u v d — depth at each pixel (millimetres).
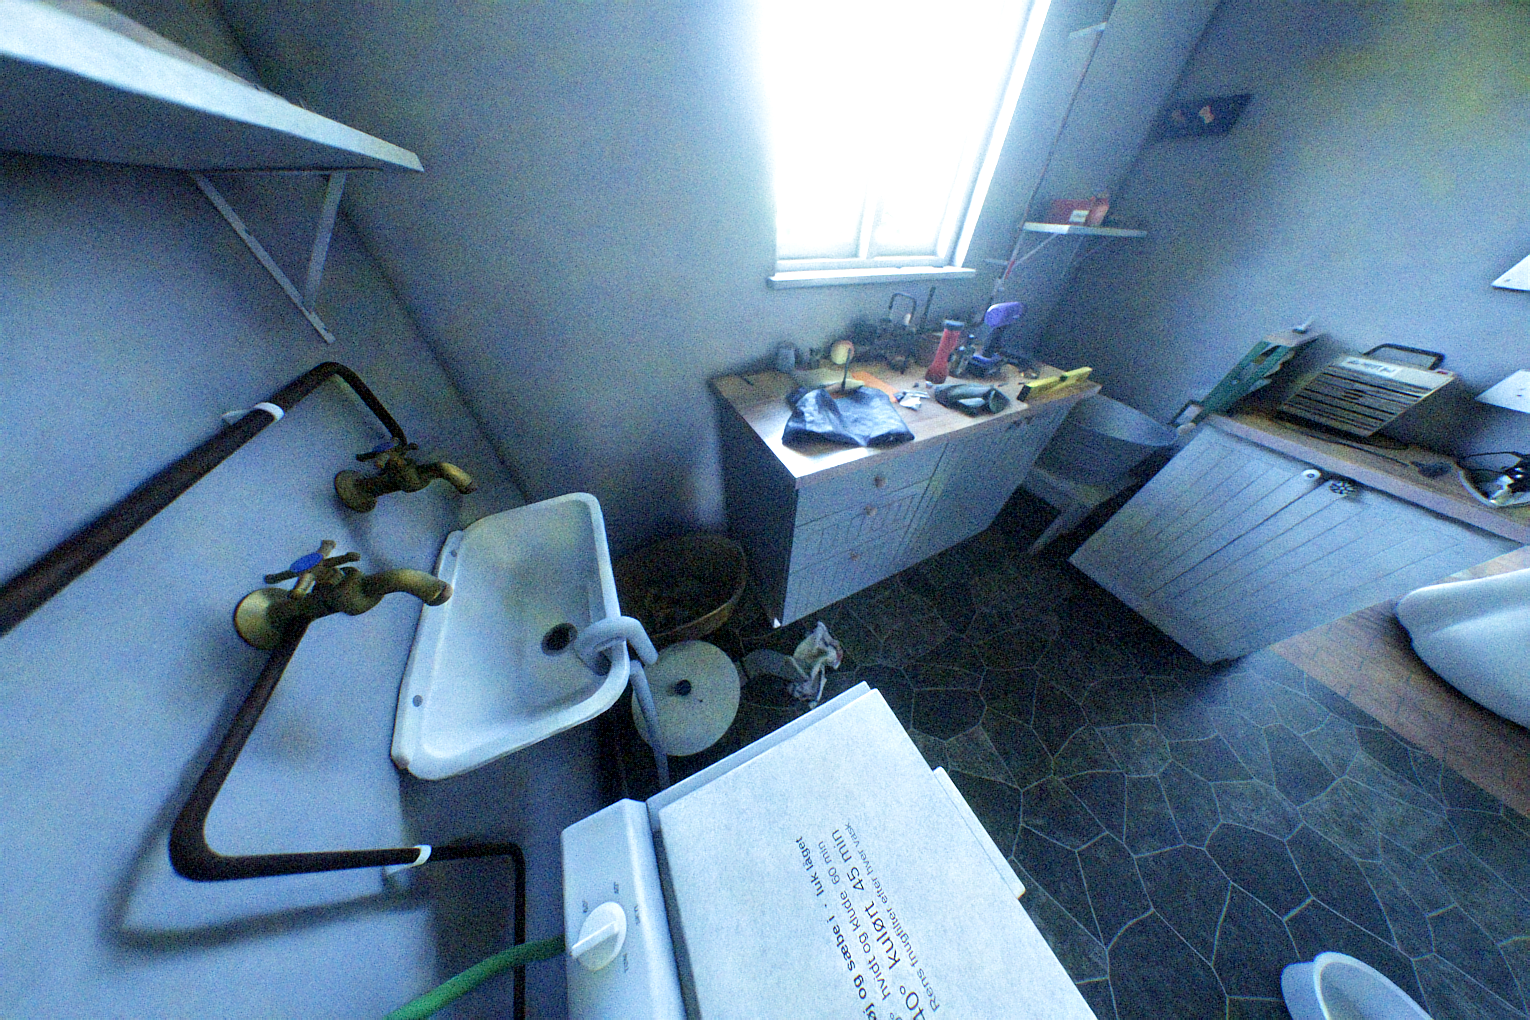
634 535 1337
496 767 501
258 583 275
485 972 313
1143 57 948
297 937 224
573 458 1020
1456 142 718
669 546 1399
